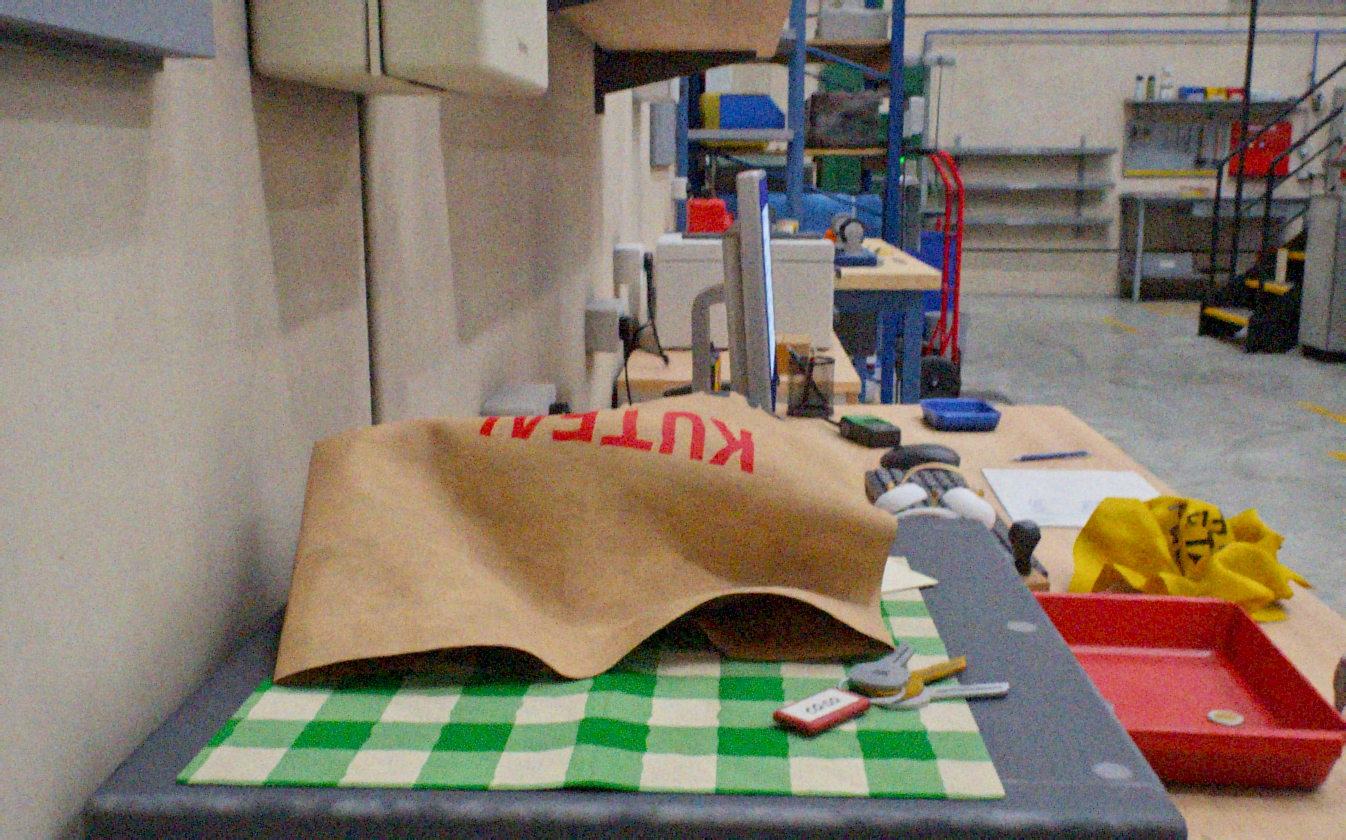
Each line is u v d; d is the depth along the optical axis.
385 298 0.868
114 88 0.489
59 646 0.453
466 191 1.123
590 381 2.090
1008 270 11.984
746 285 1.359
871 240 4.724
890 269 3.436
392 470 0.609
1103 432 5.954
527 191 1.448
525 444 0.597
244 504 0.622
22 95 0.426
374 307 0.854
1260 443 5.726
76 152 0.461
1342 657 1.032
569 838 0.439
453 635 0.533
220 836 0.444
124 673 0.501
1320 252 8.041
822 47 5.642
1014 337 9.200
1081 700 0.527
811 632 0.585
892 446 2.052
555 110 1.663
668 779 0.456
